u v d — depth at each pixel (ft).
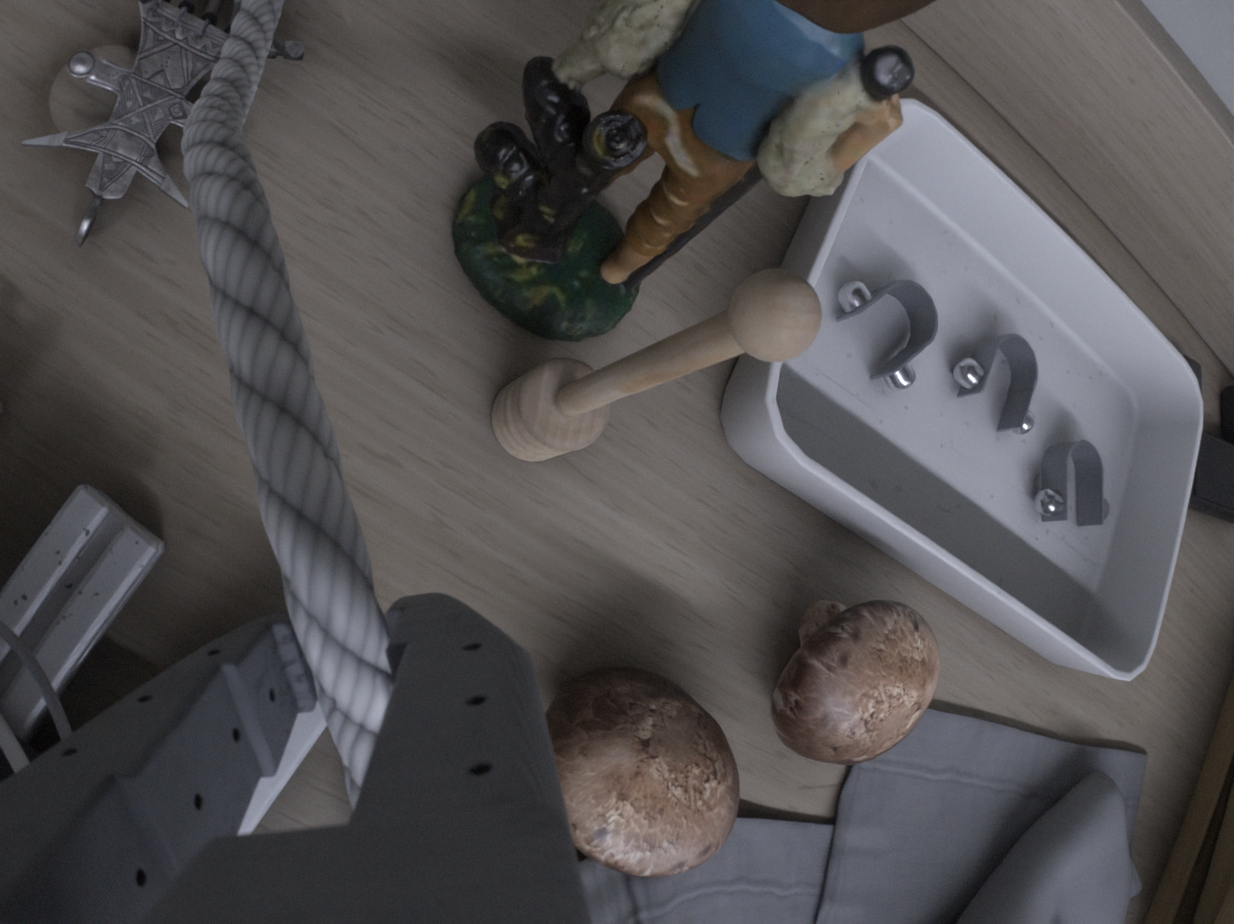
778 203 0.808
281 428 0.291
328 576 0.285
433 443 0.653
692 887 0.668
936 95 0.922
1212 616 1.050
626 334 0.728
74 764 0.208
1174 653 1.004
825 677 0.650
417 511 0.642
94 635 0.490
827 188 0.459
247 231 0.318
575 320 0.679
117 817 0.199
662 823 0.571
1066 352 0.947
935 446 0.843
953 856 0.796
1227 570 1.076
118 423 0.559
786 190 0.461
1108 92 0.845
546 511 0.684
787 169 0.445
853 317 0.817
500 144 0.573
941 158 0.818
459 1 0.697
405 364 0.650
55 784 0.198
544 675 0.669
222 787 0.250
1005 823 0.838
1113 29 0.771
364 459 0.630
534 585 0.673
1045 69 0.865
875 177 0.851
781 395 0.773
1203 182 0.874
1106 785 0.844
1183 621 1.018
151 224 0.579
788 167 0.444
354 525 0.298
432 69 0.681
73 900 0.172
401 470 0.641
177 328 0.582
